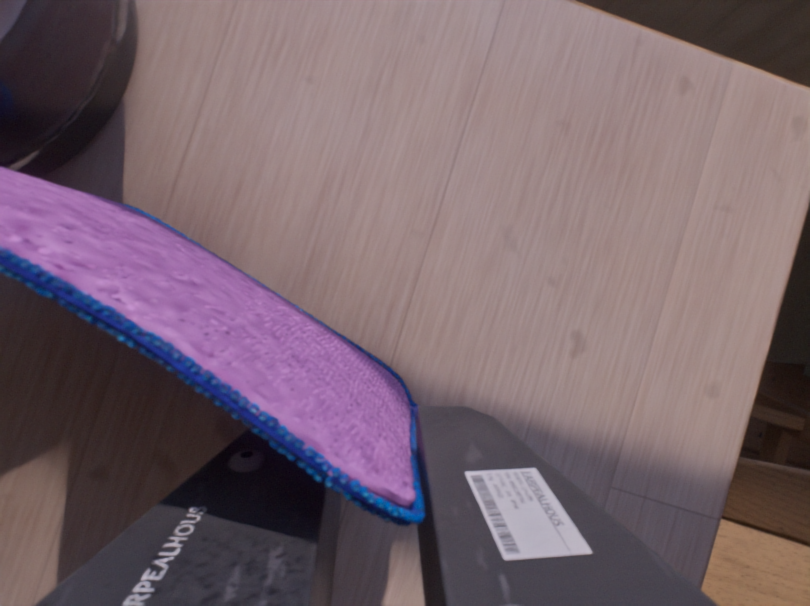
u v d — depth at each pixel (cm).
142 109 19.2
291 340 10.4
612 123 20.6
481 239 20.1
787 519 27.7
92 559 7.5
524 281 20.2
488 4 20.3
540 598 7.0
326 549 9.1
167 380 19.0
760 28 54.3
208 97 19.4
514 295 20.2
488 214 20.1
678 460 20.6
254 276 19.4
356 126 19.8
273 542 7.9
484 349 20.0
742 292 20.9
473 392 20.0
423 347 19.8
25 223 7.7
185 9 19.4
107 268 7.8
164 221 19.2
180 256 10.4
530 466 9.8
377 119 19.9
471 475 9.4
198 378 7.1
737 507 31.0
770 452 81.8
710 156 20.9
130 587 7.1
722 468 20.7
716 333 20.8
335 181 19.7
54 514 18.6
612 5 57.1
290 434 7.1
